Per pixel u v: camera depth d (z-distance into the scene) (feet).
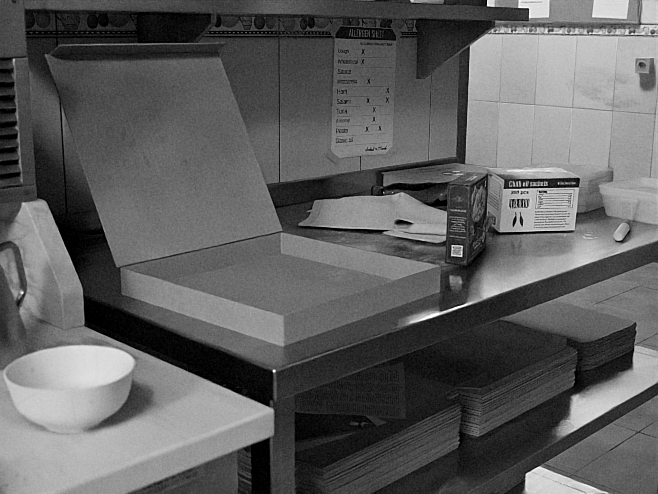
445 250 5.118
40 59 5.059
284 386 3.352
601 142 17.054
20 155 3.735
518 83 18.121
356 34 6.787
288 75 6.387
